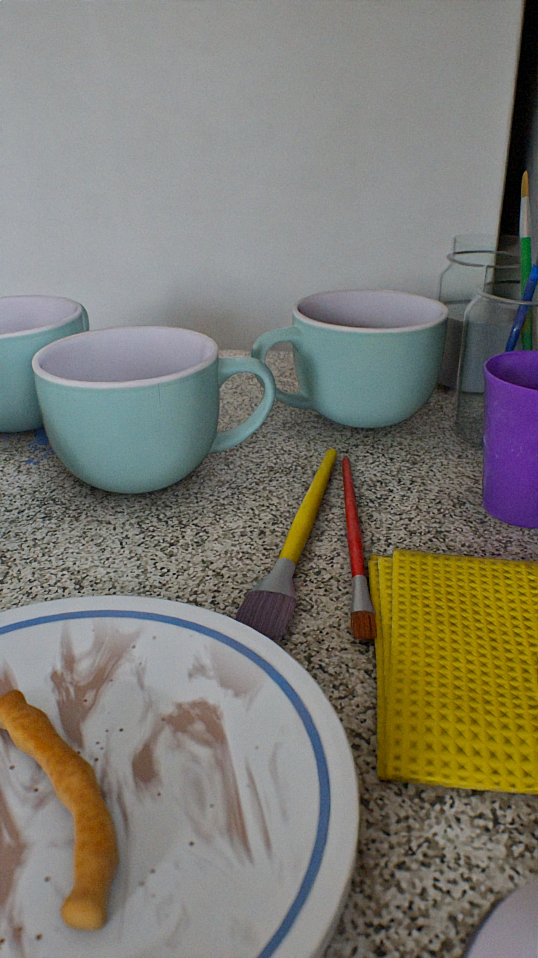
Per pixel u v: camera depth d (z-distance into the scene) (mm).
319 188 738
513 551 399
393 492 461
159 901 212
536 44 801
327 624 347
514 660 314
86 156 756
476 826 248
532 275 451
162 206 770
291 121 712
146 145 742
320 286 786
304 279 785
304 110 705
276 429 552
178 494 464
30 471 497
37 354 445
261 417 466
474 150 700
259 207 756
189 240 783
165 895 214
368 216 744
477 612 342
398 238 750
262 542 412
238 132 724
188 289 810
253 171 740
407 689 297
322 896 201
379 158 716
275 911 201
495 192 715
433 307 544
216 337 832
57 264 817
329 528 425
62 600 324
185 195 761
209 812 240
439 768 264
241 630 304
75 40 703
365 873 234
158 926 205
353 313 586
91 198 777
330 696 305
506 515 421
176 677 294
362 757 276
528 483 402
